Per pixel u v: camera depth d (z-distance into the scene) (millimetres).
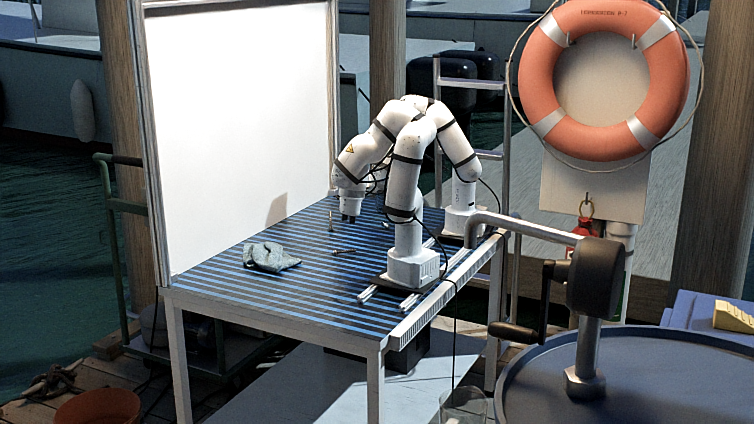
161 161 2139
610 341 1354
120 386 3053
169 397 2975
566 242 1277
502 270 2572
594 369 1172
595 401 1169
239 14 2354
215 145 2344
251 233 2591
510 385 1215
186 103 2196
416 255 2142
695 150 3020
